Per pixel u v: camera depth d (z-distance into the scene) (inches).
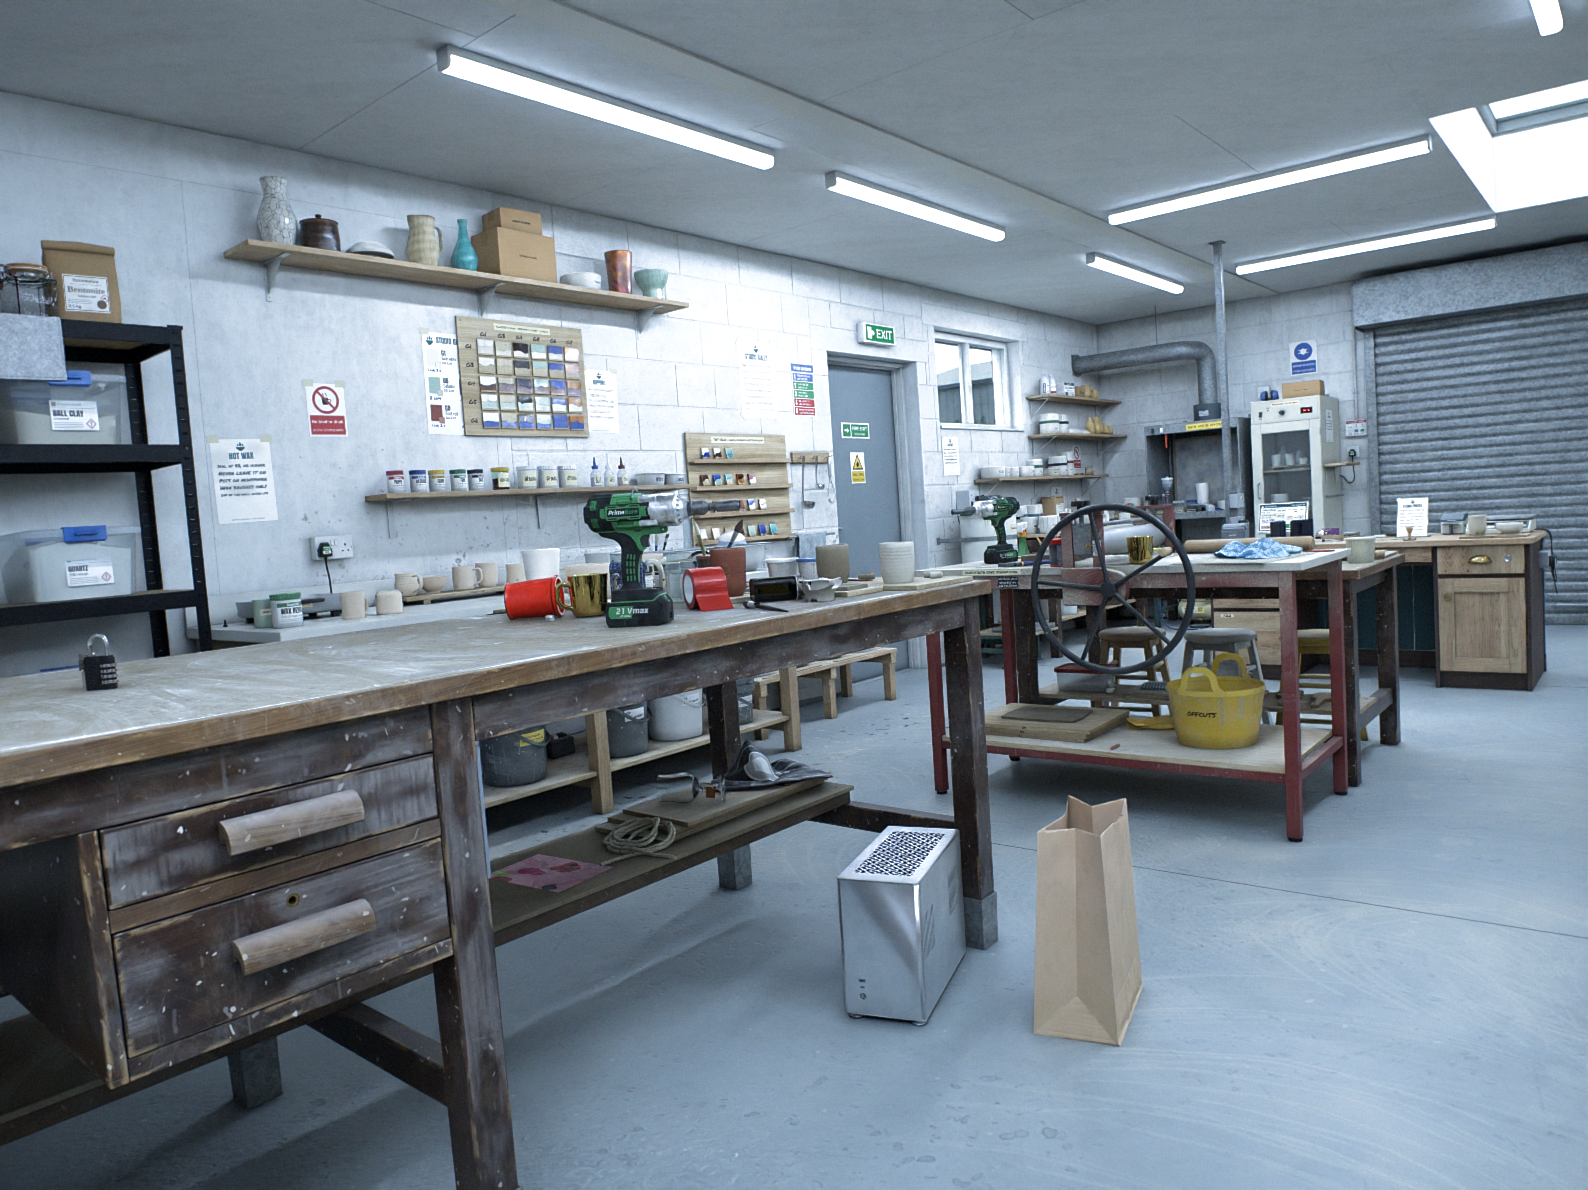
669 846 95.84
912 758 182.92
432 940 57.36
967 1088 77.83
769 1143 72.60
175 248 140.46
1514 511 287.13
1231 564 127.79
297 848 51.80
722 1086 80.48
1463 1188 62.20
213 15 112.11
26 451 112.80
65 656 130.36
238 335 146.78
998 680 256.88
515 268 172.93
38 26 110.87
